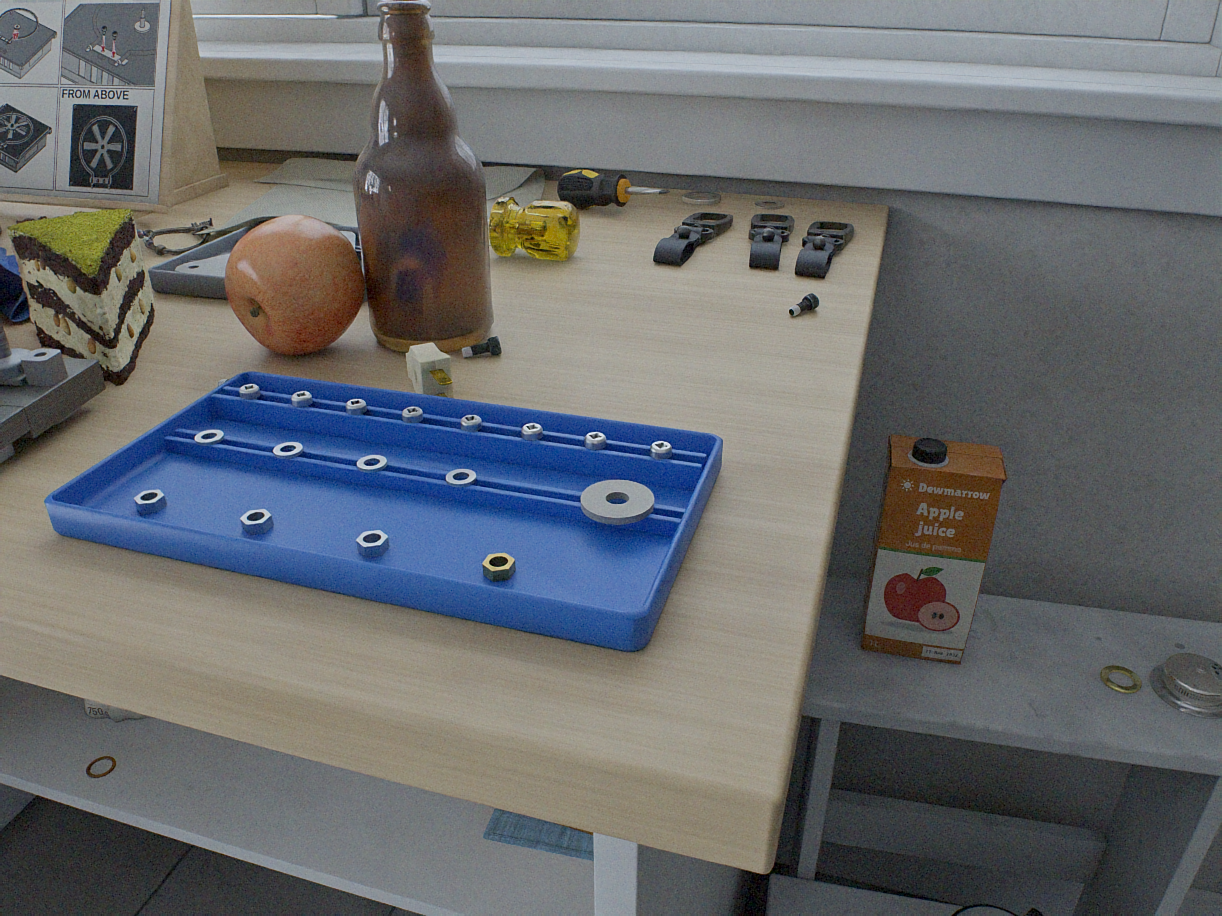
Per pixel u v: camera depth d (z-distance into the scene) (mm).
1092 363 829
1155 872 861
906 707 783
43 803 1304
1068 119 734
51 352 426
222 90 938
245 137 955
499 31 944
